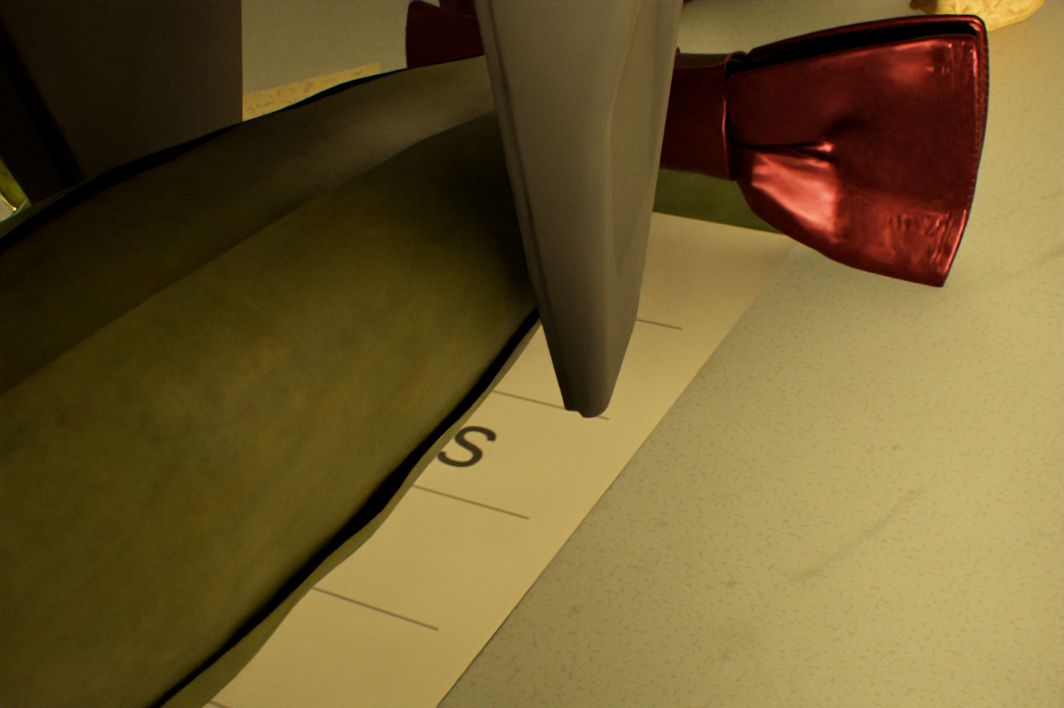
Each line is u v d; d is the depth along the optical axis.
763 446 0.306
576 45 0.116
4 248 0.114
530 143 0.123
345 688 0.279
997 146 0.366
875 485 0.293
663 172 0.381
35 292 0.107
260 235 0.116
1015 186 0.353
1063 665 0.255
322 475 0.116
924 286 0.333
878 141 0.323
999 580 0.271
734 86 0.325
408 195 0.127
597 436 0.316
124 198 0.118
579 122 0.120
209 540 0.107
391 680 0.279
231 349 0.110
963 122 0.312
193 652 0.109
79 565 0.098
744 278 0.345
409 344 0.123
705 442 0.310
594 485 0.306
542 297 0.134
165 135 0.149
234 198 0.119
